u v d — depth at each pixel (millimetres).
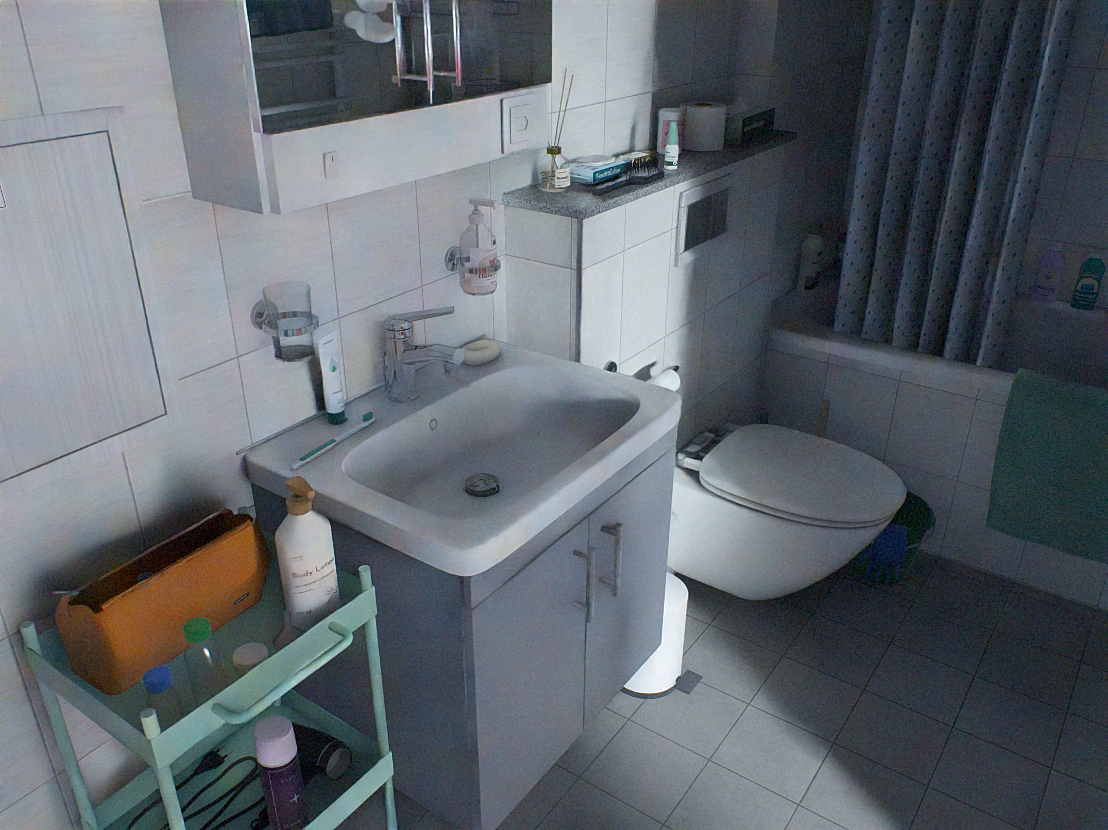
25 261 1069
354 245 1488
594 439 1661
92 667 1116
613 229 1792
